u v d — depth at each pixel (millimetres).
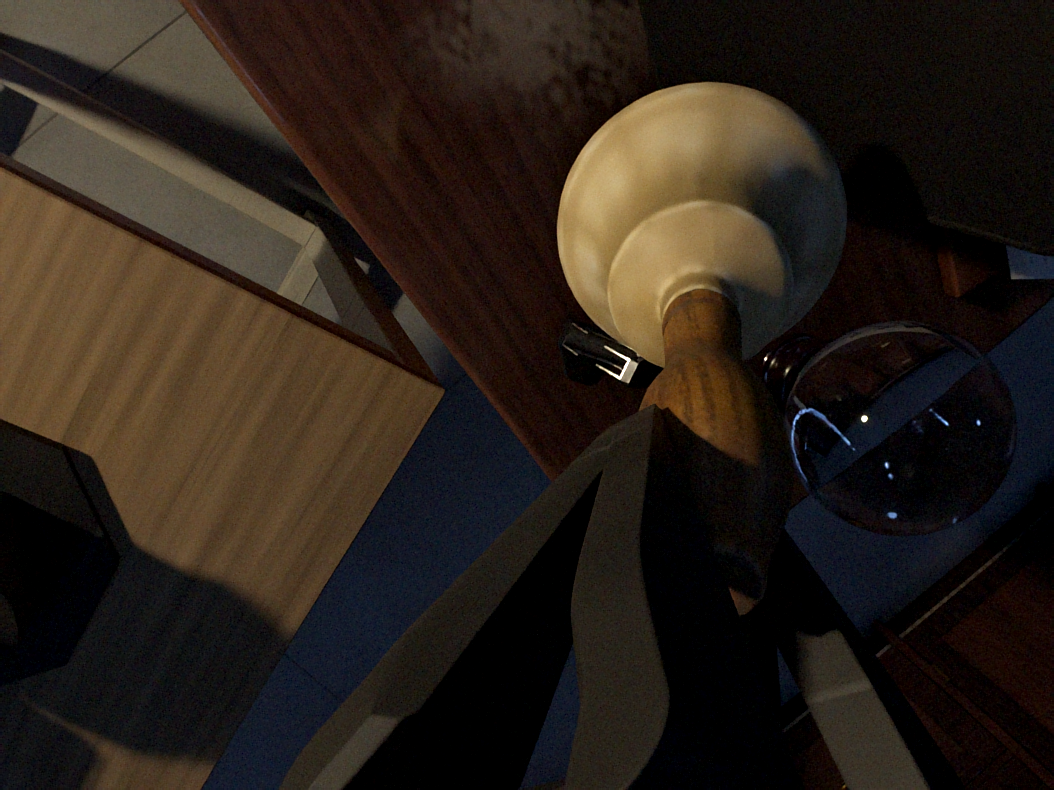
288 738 1435
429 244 368
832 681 117
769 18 279
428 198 361
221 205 1078
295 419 545
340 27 324
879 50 238
